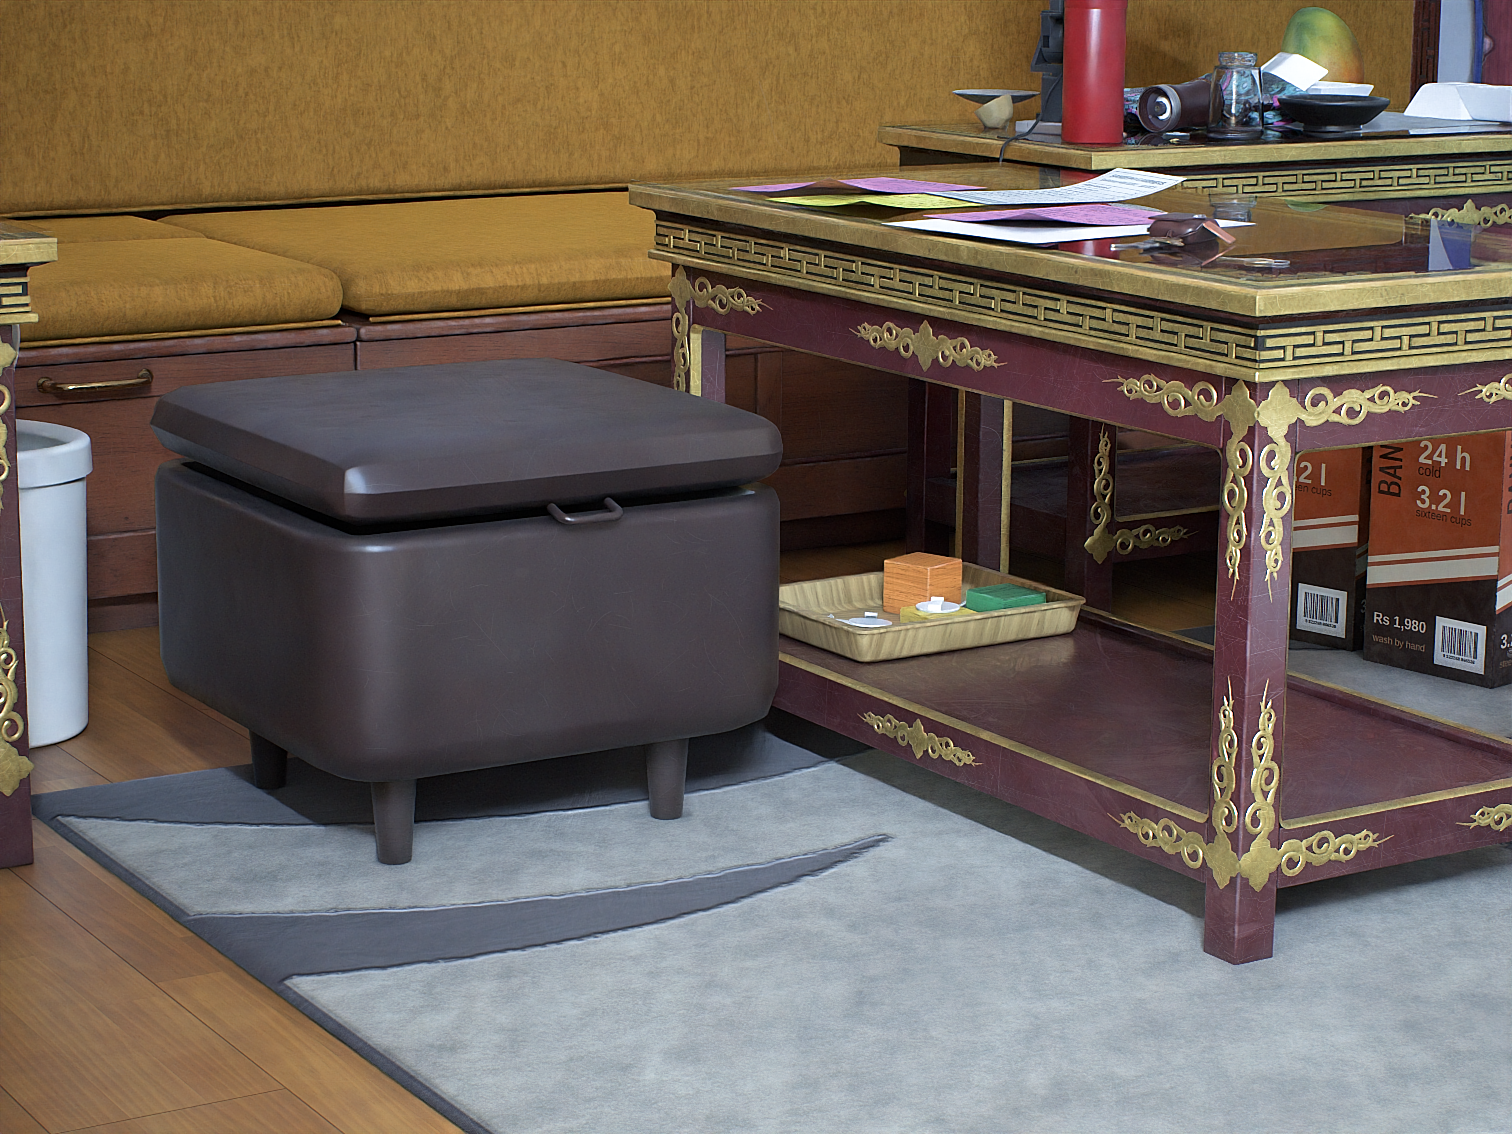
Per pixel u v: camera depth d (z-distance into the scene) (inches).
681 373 137.93
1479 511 147.33
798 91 204.42
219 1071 100.18
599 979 108.03
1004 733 121.84
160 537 127.54
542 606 117.77
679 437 120.27
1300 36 181.88
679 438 120.26
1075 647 137.06
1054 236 116.03
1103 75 158.02
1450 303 108.40
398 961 109.64
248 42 184.30
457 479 115.13
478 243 170.56
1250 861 109.30
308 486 114.60
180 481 125.40
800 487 176.44
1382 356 107.68
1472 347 109.80
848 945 111.71
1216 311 105.80
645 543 119.62
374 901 116.07
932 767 124.58
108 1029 103.74
